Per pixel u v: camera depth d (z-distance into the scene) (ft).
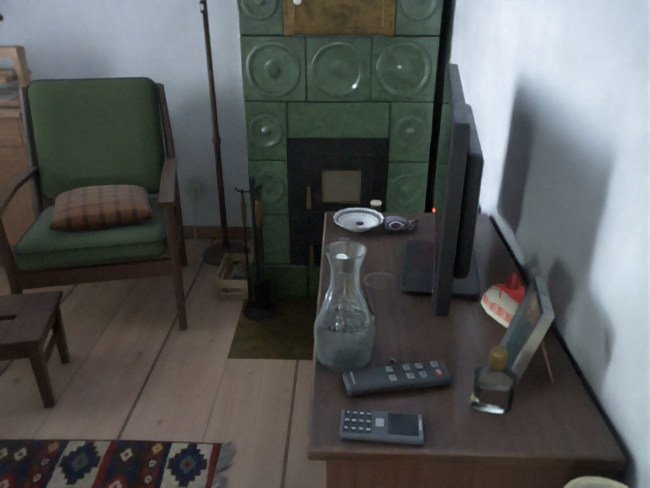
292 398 6.767
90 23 9.102
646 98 2.540
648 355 2.490
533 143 4.001
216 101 9.572
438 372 3.000
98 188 7.983
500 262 4.240
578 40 3.280
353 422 2.704
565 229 3.408
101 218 7.363
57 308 7.019
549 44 3.735
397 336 3.400
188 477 5.718
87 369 7.251
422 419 2.737
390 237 4.624
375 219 4.820
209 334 7.916
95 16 9.053
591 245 3.056
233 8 8.930
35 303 6.802
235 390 6.884
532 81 4.050
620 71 2.780
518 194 4.316
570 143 3.357
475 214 3.238
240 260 9.425
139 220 7.537
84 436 6.239
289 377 7.097
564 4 3.501
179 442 6.131
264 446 6.094
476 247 4.462
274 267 8.455
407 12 6.886
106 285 9.119
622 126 2.747
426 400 2.907
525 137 4.177
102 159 8.507
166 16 9.015
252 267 8.468
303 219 8.126
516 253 4.342
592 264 3.041
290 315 8.320
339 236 4.640
